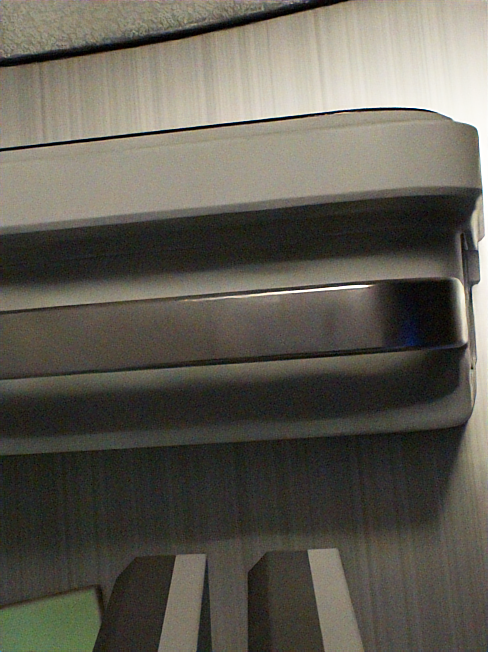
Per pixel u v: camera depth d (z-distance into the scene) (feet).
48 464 1.067
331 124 0.630
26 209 0.655
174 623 0.328
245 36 1.089
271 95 1.075
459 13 1.050
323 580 0.358
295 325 0.596
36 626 1.031
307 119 0.636
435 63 1.048
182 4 1.088
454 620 0.975
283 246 0.702
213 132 0.645
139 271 0.720
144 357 0.611
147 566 0.378
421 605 0.982
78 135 1.109
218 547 1.024
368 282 0.590
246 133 0.640
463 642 0.971
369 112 0.632
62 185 0.651
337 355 0.593
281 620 0.326
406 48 1.055
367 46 1.063
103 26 1.101
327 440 1.019
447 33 1.049
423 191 0.620
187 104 1.091
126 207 0.644
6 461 1.076
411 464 1.001
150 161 0.641
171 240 0.707
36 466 1.070
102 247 0.716
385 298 0.590
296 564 0.374
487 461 0.988
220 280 0.710
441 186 0.622
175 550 1.032
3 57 1.119
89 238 0.714
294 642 0.310
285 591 0.350
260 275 0.705
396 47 1.057
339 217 0.686
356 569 0.998
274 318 0.598
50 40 1.111
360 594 0.994
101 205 0.647
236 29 1.092
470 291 0.932
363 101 1.056
